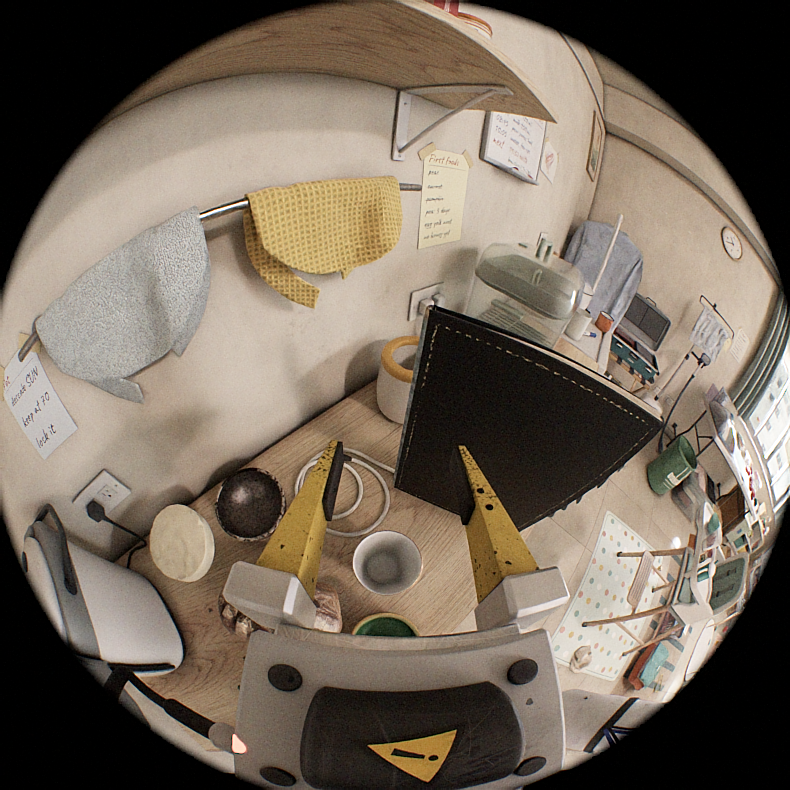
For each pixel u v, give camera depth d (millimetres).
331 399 553
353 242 273
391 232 270
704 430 1227
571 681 504
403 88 161
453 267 576
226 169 150
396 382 446
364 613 298
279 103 117
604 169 979
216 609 254
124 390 170
